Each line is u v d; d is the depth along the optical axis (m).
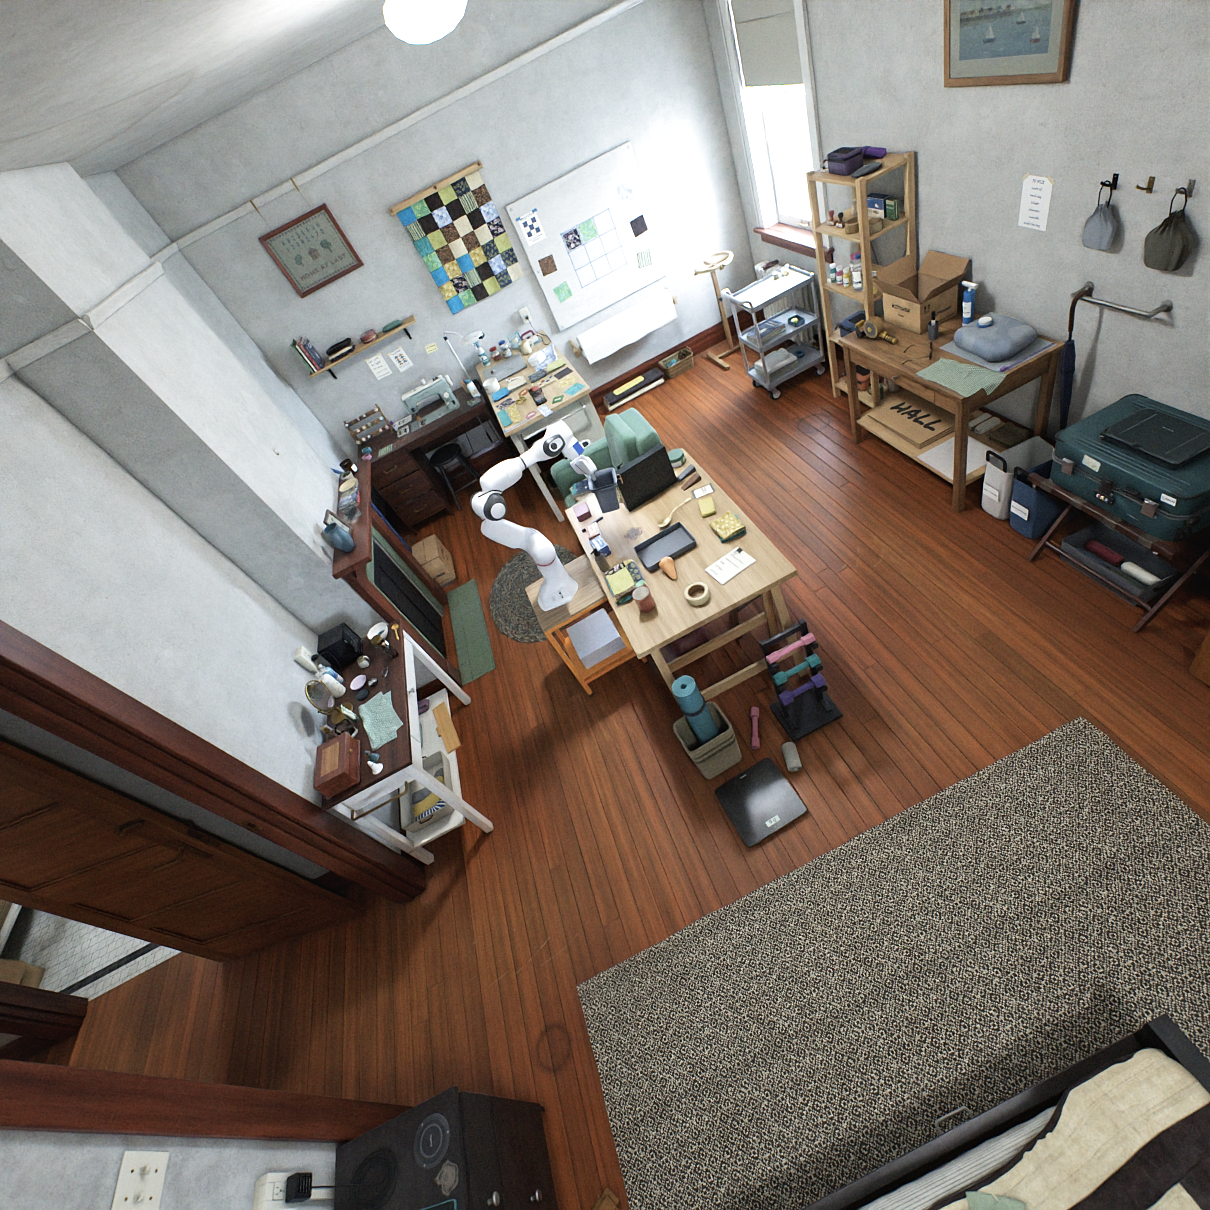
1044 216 2.596
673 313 5.070
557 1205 1.973
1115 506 2.313
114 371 2.227
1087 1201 1.212
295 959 2.915
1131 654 2.474
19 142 1.825
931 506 3.378
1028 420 3.252
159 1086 1.425
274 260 4.169
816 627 3.114
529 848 2.863
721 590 2.517
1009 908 2.063
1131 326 2.485
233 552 2.779
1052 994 1.883
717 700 3.035
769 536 3.679
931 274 3.259
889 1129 1.814
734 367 5.200
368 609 3.197
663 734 3.016
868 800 2.462
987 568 2.986
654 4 4.026
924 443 3.452
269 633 2.792
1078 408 2.920
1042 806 2.227
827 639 3.043
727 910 2.373
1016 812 2.244
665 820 2.714
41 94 1.479
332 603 3.106
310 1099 1.776
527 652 3.761
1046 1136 1.291
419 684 3.631
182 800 2.399
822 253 3.689
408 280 4.528
